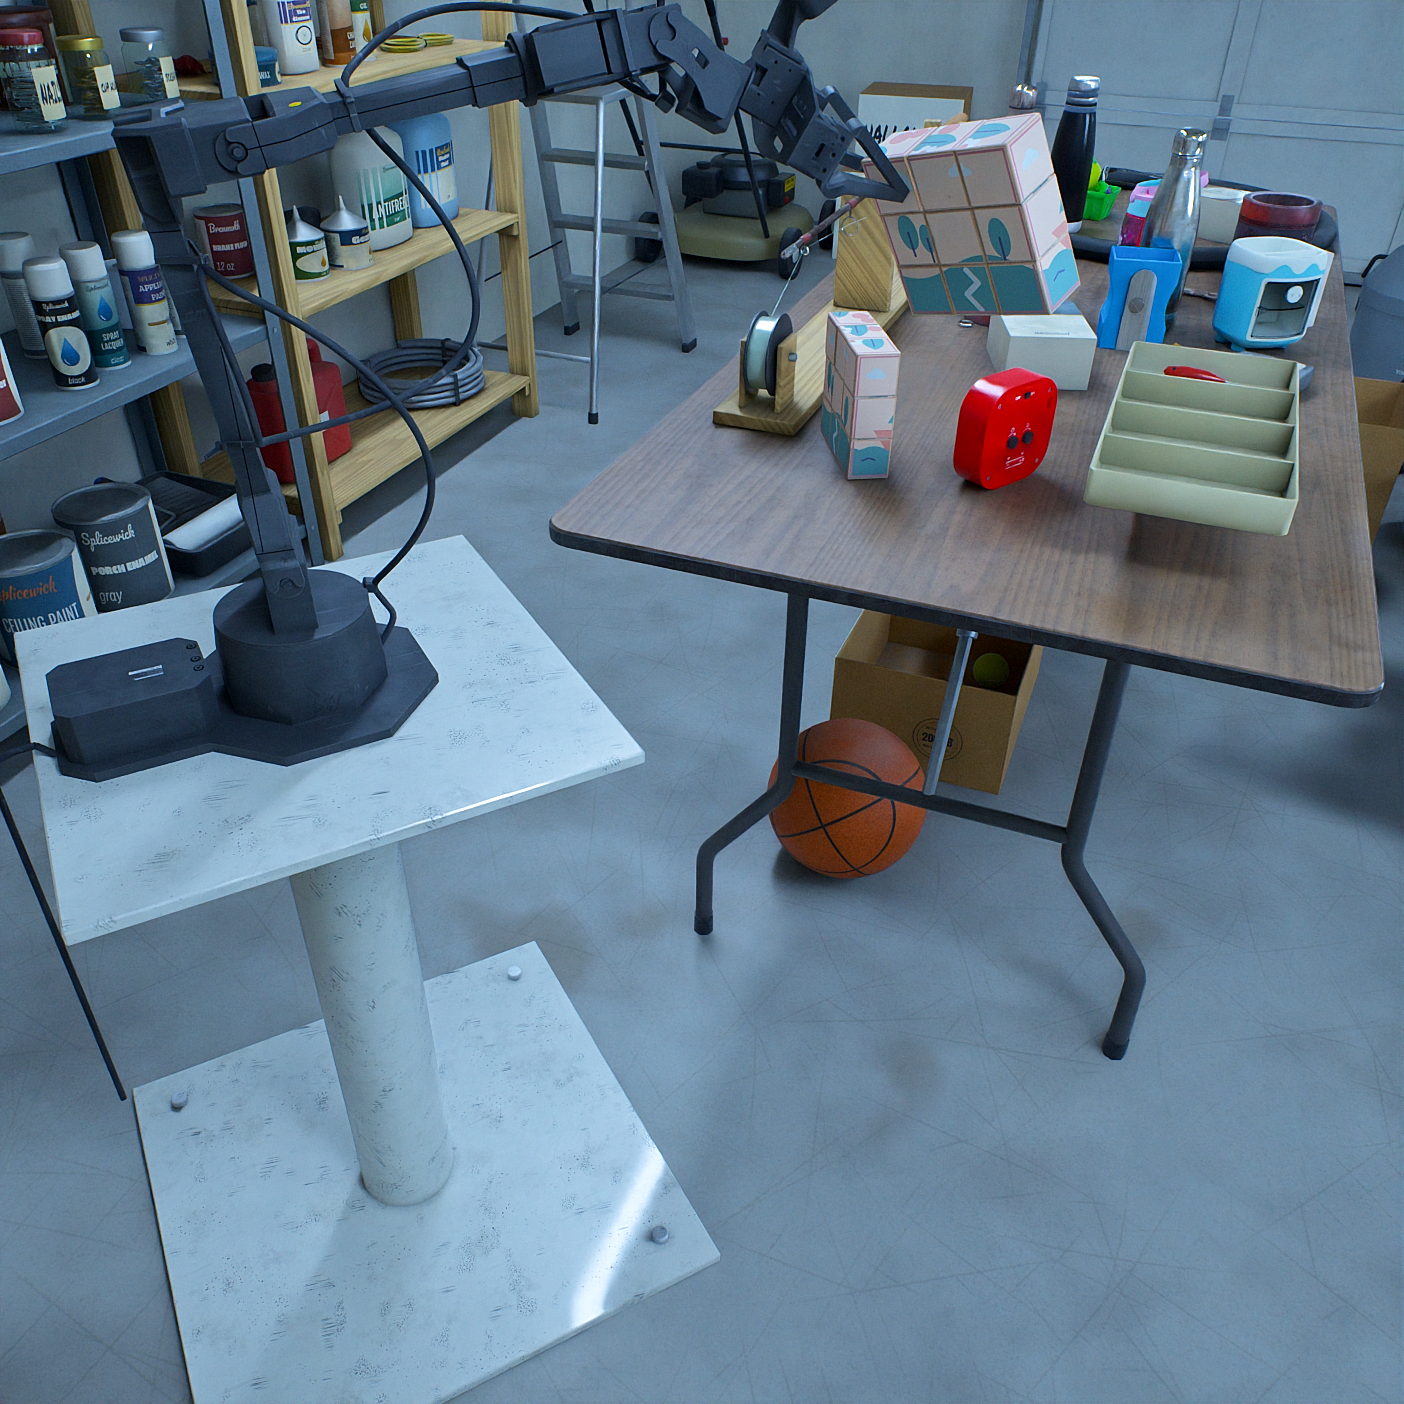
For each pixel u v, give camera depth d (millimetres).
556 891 1830
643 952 1730
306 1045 1573
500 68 812
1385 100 4163
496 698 1030
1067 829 1429
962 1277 1338
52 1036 1597
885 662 2355
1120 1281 1336
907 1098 1530
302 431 896
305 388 2456
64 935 802
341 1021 1211
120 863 857
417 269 3438
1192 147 1568
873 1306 1310
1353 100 4196
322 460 2557
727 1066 1568
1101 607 1072
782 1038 1606
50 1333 1277
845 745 1743
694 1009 1645
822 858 1754
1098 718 1329
